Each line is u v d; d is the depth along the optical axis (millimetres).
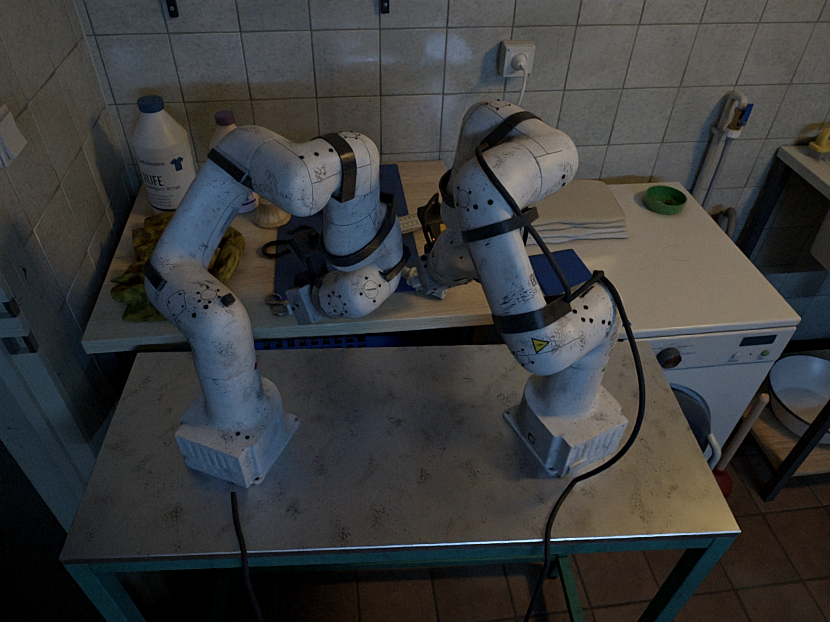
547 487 870
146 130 1226
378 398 986
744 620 1605
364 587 1650
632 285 1292
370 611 1603
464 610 1610
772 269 2021
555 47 1435
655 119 1595
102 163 1345
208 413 855
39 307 1011
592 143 1619
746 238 1865
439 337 2035
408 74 1434
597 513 841
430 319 1135
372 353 1061
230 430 840
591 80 1501
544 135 718
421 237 1321
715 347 1247
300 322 1014
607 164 1668
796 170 1636
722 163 1620
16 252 950
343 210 807
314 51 1372
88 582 823
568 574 1551
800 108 1627
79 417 1133
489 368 1041
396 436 931
